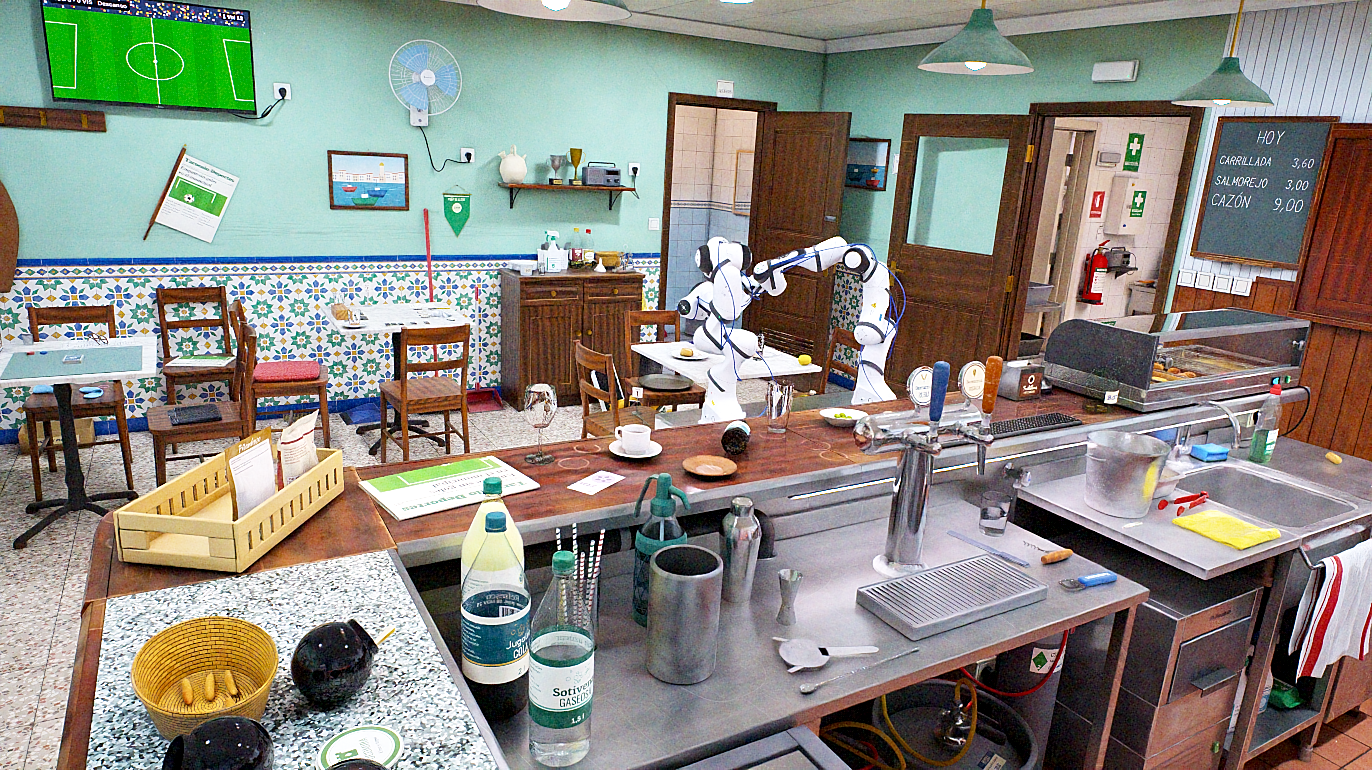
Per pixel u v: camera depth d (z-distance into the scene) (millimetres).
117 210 4598
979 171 5332
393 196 5283
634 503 1688
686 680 1446
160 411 3895
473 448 4956
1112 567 2343
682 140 7909
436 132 5321
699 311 3714
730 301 3260
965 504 2297
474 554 1412
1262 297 4089
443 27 5188
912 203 5978
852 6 5041
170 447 4698
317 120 4972
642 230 6209
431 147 5328
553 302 5573
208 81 4599
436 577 1540
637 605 1619
